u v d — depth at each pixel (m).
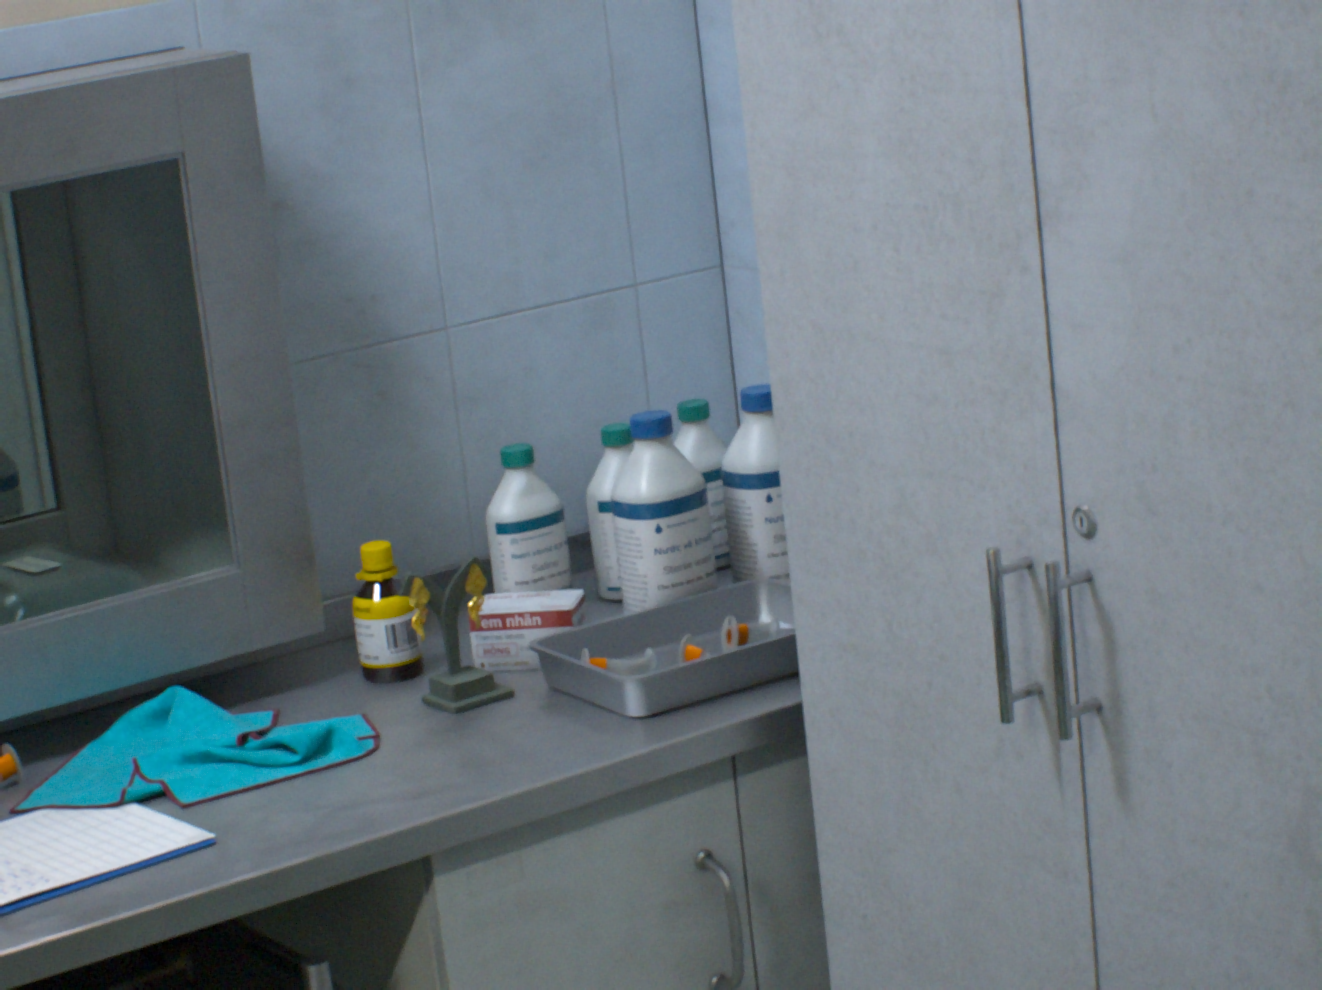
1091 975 2.716
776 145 2.827
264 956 3.046
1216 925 2.572
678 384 3.663
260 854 2.781
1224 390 2.429
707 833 3.047
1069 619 2.637
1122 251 2.488
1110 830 2.658
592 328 3.586
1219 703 2.512
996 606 2.649
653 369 3.641
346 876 2.787
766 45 2.806
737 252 3.647
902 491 2.790
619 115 3.568
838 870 3.000
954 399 2.702
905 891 2.919
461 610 3.496
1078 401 2.572
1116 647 2.601
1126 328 2.505
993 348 2.645
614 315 3.600
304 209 3.356
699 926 3.057
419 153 3.427
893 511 2.807
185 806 2.927
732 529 3.376
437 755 3.004
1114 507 2.564
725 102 3.601
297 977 2.990
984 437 2.681
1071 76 2.490
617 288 3.598
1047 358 2.587
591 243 3.569
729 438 3.715
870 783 2.927
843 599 2.898
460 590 3.158
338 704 3.199
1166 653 2.551
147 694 3.305
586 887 2.974
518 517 3.384
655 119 3.596
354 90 3.371
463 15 3.435
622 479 3.286
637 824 2.998
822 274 2.815
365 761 3.009
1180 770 2.568
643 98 3.583
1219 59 2.352
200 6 3.253
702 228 3.654
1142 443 2.520
